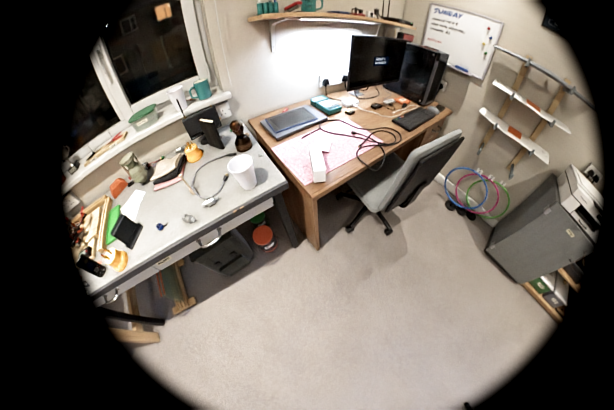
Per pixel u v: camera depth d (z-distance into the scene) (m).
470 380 0.515
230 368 0.606
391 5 0.994
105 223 0.395
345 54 1.100
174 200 0.547
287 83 0.990
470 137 1.236
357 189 1.026
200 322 0.763
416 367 0.659
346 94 1.255
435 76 1.061
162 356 0.515
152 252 0.399
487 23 0.688
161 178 0.583
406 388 0.569
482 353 0.627
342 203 1.490
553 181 0.679
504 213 1.186
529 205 0.867
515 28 0.565
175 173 0.600
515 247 0.864
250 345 0.734
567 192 0.515
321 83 1.117
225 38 0.607
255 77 0.839
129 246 0.375
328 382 0.623
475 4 0.670
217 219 0.518
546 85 0.581
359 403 0.525
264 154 0.739
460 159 1.399
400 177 0.682
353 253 1.203
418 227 1.349
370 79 1.012
